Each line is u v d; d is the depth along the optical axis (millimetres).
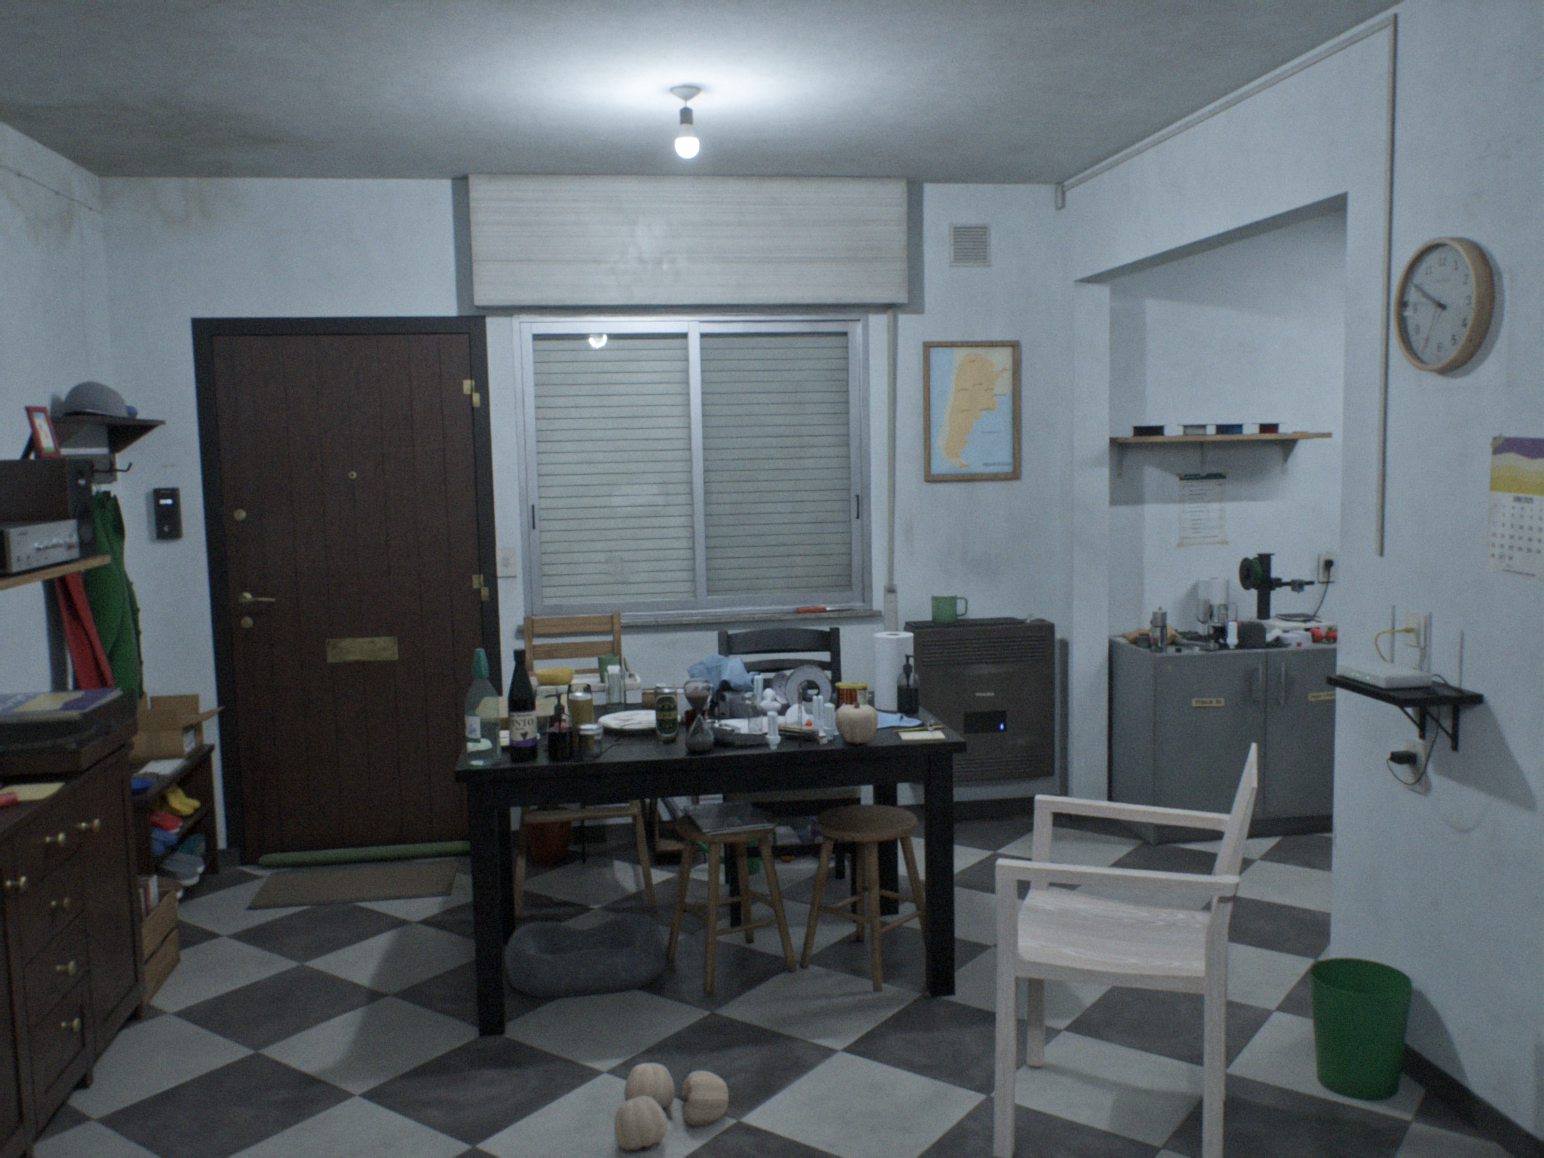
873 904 3874
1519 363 2820
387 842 5237
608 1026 3670
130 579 4990
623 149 4568
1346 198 3521
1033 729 5425
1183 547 5625
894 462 5395
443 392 5096
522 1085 3342
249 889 4884
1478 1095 3039
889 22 3235
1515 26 2794
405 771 5220
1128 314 5483
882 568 5433
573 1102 3250
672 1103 3235
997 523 5488
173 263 4900
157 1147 3081
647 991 3899
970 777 5404
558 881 4899
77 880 3303
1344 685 3159
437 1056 3514
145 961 3937
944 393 5390
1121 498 5560
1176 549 5621
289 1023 3734
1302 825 5287
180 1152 3057
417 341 5062
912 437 5396
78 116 3965
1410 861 3259
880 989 3854
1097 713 5482
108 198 4844
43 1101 3050
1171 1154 2958
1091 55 3555
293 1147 3068
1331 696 5197
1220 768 5158
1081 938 3030
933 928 3795
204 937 4410
